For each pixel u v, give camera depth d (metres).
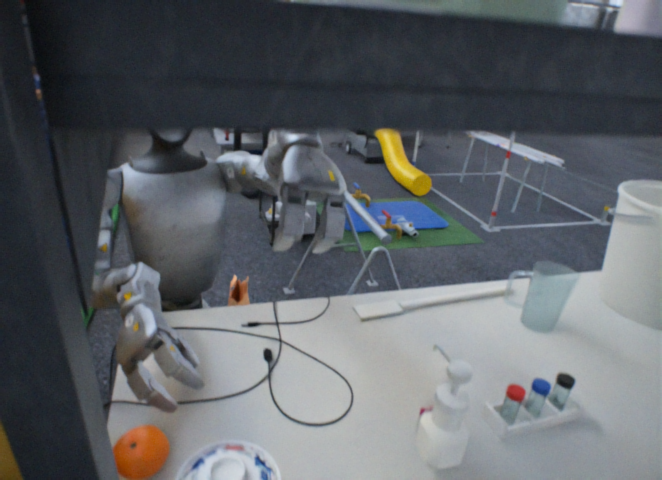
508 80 0.260
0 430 0.500
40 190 0.196
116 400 0.666
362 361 0.795
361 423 0.667
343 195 0.580
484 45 0.247
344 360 0.795
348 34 0.226
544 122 0.279
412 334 0.876
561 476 0.600
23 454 0.239
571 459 0.626
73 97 0.206
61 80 0.202
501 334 0.893
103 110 0.212
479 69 0.252
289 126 0.239
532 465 0.614
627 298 0.956
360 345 0.836
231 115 0.229
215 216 0.931
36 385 0.222
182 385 0.715
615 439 0.663
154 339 0.617
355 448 0.626
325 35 0.223
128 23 0.199
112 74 0.206
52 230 0.210
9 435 0.231
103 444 0.278
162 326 0.631
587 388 0.762
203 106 0.223
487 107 0.264
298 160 0.573
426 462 0.594
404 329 0.890
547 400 0.689
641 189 1.036
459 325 0.913
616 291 0.980
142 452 0.547
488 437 0.656
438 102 0.255
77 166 0.251
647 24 0.439
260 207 3.605
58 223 0.220
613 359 0.839
